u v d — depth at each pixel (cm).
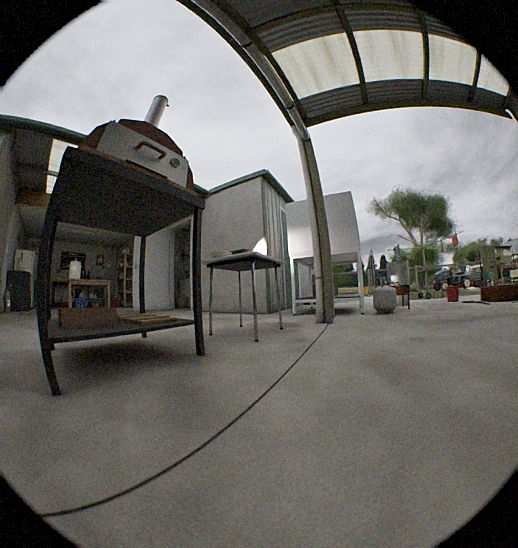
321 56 92.2
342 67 101.7
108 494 10.0
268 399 50.7
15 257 201.3
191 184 98.5
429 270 297.3
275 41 78.7
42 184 181.0
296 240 256.1
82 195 60.6
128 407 39.3
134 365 72.3
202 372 72.1
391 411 33.5
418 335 89.9
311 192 185.9
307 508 13.4
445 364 45.7
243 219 314.9
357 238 214.0
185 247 522.2
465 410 19.6
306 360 82.4
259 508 14.3
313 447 28.3
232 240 325.2
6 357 31.9
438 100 86.6
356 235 214.6
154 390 52.5
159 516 9.8
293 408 44.7
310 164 185.3
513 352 23.2
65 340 40.0
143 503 11.4
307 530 9.0
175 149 86.2
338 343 104.2
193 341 125.4
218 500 15.7
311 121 185.7
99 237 492.6
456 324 88.7
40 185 180.7
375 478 15.8
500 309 80.2
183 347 109.3
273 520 11.8
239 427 37.2
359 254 214.1
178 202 89.8
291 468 23.2
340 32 54.6
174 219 111.4
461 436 13.6
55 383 31.9
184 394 52.5
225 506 14.5
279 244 342.3
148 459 22.3
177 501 14.0
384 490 12.4
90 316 62.0
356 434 29.3
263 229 294.0
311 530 8.9
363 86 119.2
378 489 13.1
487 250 396.5
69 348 76.6
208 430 35.4
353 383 53.8
